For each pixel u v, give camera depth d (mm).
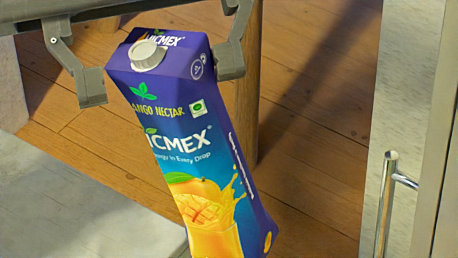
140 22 2626
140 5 552
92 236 1103
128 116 2370
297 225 2139
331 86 2461
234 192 577
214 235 594
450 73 713
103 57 2522
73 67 518
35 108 2383
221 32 2603
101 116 2368
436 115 743
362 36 2603
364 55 2549
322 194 2204
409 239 1648
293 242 2105
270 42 2578
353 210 2173
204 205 577
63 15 522
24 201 1138
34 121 2351
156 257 1084
